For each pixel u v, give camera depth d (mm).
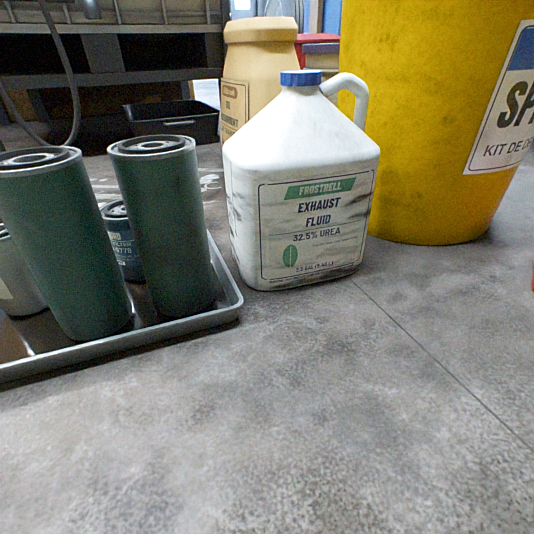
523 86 517
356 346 473
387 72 558
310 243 545
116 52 1190
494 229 755
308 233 533
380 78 571
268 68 824
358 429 371
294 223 514
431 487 320
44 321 531
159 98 2334
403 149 604
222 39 1286
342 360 453
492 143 568
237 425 379
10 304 520
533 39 477
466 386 413
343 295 571
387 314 527
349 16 594
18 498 323
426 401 397
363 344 476
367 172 506
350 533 292
